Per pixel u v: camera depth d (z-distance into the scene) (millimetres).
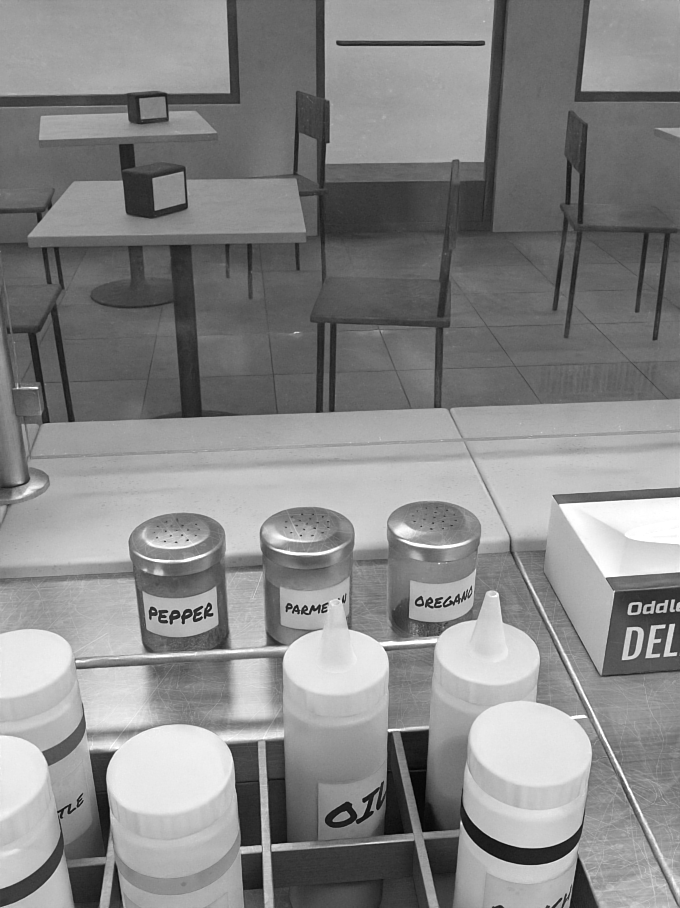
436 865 591
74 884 566
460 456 996
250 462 982
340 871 584
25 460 920
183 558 689
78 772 571
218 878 483
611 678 711
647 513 774
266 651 676
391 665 723
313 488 934
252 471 965
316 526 722
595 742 652
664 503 789
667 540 742
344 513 892
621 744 650
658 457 997
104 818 670
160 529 717
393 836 581
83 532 860
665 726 666
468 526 726
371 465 978
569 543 765
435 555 707
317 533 713
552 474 962
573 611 764
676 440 1033
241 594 803
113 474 958
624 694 695
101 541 847
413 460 988
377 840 578
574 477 957
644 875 556
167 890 472
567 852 497
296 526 722
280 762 664
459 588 727
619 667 710
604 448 1015
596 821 591
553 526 802
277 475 958
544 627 766
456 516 736
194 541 703
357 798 583
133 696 691
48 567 822
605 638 698
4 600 793
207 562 698
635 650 705
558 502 790
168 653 672
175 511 894
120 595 801
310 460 987
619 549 727
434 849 584
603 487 939
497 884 503
